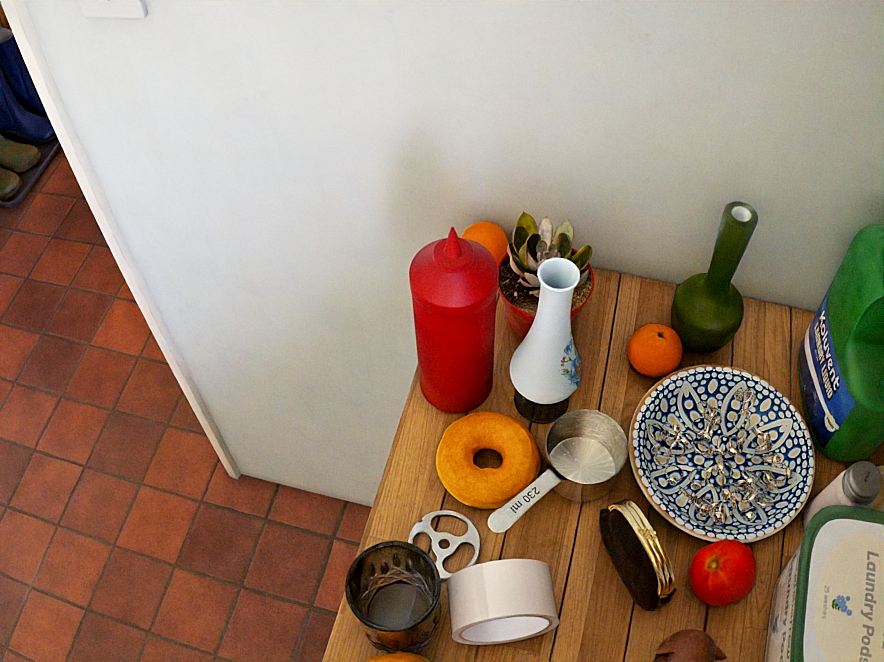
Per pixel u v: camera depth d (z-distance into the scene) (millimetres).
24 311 2153
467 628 666
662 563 673
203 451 1879
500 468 787
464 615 661
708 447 809
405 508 803
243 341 1344
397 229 1013
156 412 1946
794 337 890
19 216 2373
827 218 796
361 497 1752
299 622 1638
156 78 904
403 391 1332
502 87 793
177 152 1003
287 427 1567
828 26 622
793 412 802
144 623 1645
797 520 765
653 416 823
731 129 749
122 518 1789
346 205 1002
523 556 768
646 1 667
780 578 712
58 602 1674
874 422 721
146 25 840
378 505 807
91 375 2018
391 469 829
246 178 1010
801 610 607
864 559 626
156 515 1790
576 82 762
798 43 647
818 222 805
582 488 765
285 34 808
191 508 1797
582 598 740
